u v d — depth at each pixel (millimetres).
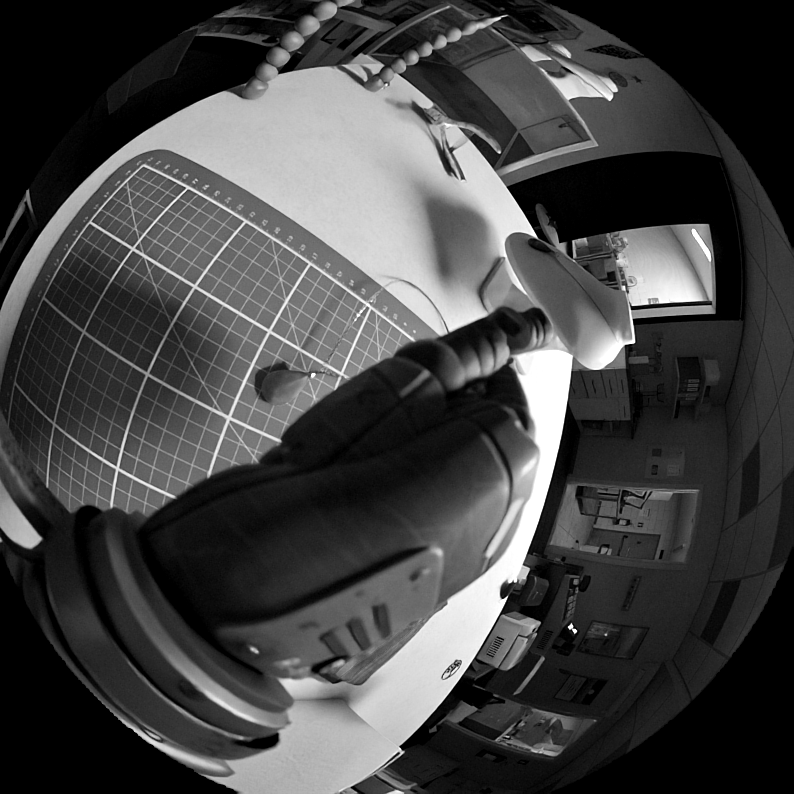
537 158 312
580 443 3349
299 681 131
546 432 385
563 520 3329
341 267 169
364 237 183
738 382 1217
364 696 168
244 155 118
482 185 305
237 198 120
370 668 159
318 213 159
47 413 51
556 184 1385
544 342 83
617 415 2600
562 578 837
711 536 1221
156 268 96
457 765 876
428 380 57
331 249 164
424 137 234
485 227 294
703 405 1871
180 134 79
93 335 74
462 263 257
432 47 102
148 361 98
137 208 78
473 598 273
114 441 84
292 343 150
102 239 66
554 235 1511
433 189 236
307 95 136
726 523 1038
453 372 62
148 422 98
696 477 1784
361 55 192
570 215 1552
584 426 3332
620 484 2617
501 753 888
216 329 122
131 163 60
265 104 114
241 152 116
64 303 56
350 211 175
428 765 935
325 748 66
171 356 107
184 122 76
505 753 858
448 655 250
